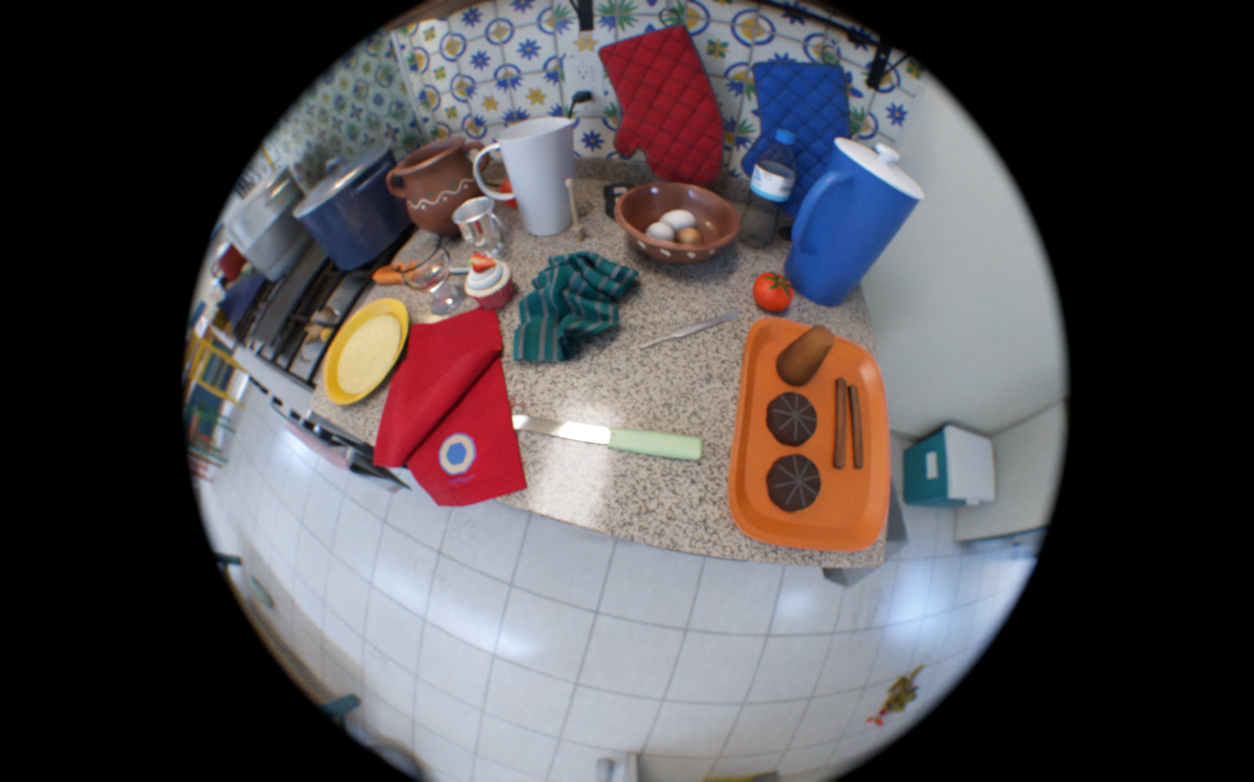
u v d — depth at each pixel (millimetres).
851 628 863
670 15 208
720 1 165
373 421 327
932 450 962
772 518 281
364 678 688
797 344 309
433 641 863
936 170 259
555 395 343
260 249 364
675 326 380
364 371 349
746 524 268
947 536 969
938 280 458
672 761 636
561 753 655
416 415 314
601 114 407
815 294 388
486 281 350
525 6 193
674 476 306
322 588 871
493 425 322
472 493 295
